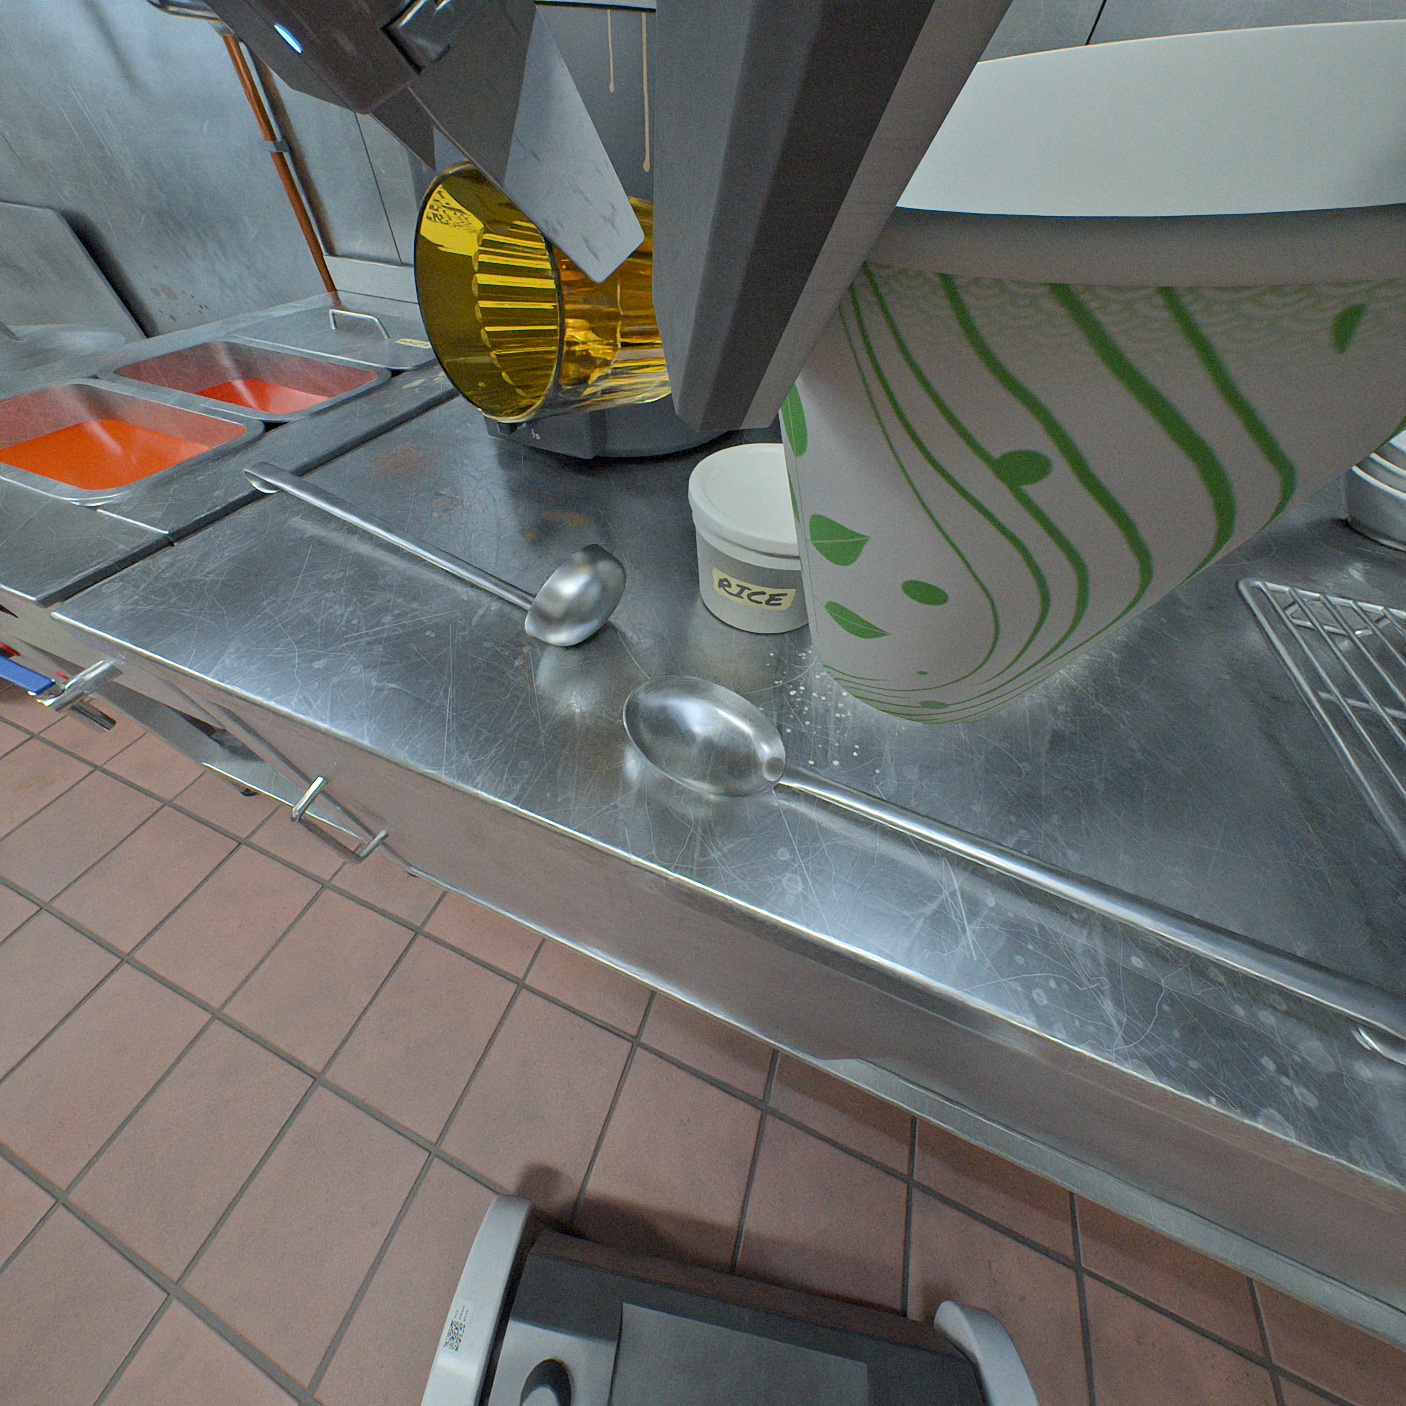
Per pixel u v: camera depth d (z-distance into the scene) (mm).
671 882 248
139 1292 629
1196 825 276
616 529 449
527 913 703
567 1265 555
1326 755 311
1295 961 211
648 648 351
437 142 173
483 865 553
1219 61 68
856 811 260
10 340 822
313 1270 647
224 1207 679
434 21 89
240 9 106
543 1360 495
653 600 385
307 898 944
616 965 730
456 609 370
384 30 91
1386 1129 193
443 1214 683
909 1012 337
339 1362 600
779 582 315
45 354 810
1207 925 220
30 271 1230
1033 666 87
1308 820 280
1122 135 77
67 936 887
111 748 1141
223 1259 650
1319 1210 393
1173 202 78
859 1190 713
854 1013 399
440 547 421
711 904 248
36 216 1096
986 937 233
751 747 297
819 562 91
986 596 69
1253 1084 201
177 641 338
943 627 79
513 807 268
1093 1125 466
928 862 256
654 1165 722
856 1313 581
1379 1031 212
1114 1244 688
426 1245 664
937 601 74
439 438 556
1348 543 480
